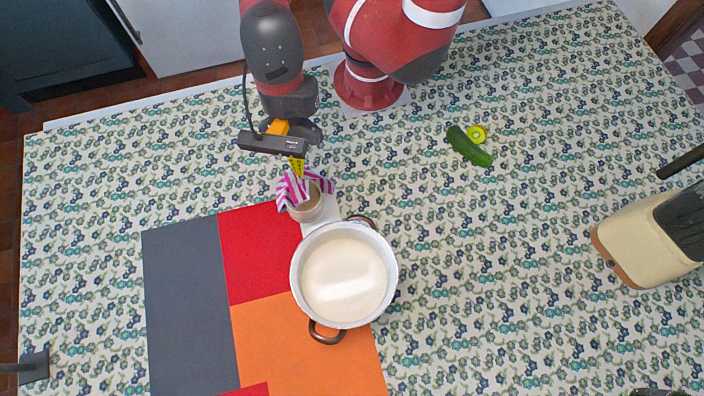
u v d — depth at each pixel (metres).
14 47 1.653
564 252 0.943
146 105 1.108
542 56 1.186
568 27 1.235
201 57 1.996
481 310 0.888
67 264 0.923
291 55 0.586
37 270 0.917
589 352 0.854
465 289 0.907
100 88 2.058
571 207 0.990
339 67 1.135
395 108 1.106
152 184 1.007
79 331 0.863
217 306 0.887
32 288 0.900
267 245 0.945
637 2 1.390
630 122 1.094
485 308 0.890
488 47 1.198
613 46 1.205
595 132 1.080
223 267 0.923
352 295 0.898
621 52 1.196
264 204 0.987
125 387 0.820
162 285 0.905
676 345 0.860
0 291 1.636
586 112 1.106
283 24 0.558
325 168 1.029
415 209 0.985
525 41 1.210
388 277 0.866
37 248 0.938
